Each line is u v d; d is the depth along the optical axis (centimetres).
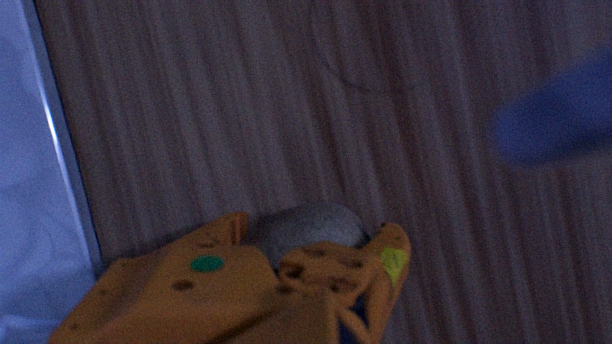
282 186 20.1
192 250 10.7
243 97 19.9
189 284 9.4
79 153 21.4
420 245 19.5
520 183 18.6
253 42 19.6
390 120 19.1
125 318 8.7
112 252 21.7
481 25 18.2
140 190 21.1
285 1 19.2
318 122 19.6
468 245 19.2
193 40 19.9
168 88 20.4
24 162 21.5
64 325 9.2
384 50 18.8
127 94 20.7
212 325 8.6
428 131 18.9
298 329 7.1
